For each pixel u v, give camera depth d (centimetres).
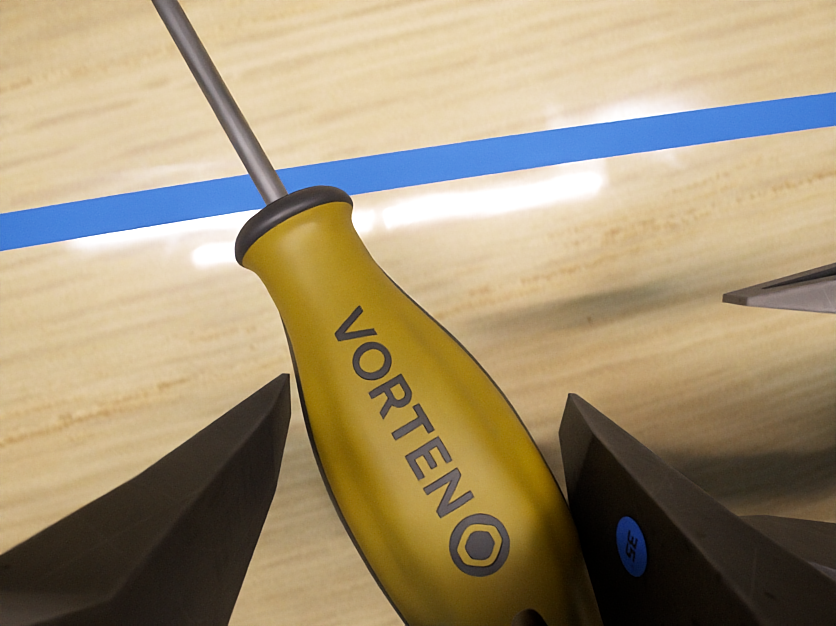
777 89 20.9
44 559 5.7
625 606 8.3
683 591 6.9
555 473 21.7
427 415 9.0
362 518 9.2
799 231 21.5
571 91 20.3
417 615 9.1
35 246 19.4
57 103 19.0
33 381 19.9
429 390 9.1
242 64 19.4
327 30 19.5
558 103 20.3
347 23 19.5
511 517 8.8
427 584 8.7
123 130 19.3
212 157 19.6
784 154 21.2
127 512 6.5
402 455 8.8
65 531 6.1
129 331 20.0
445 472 8.8
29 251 19.4
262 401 9.5
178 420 20.4
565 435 10.8
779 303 8.9
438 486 8.7
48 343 19.8
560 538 9.3
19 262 19.4
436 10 19.7
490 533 8.7
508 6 19.8
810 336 22.0
